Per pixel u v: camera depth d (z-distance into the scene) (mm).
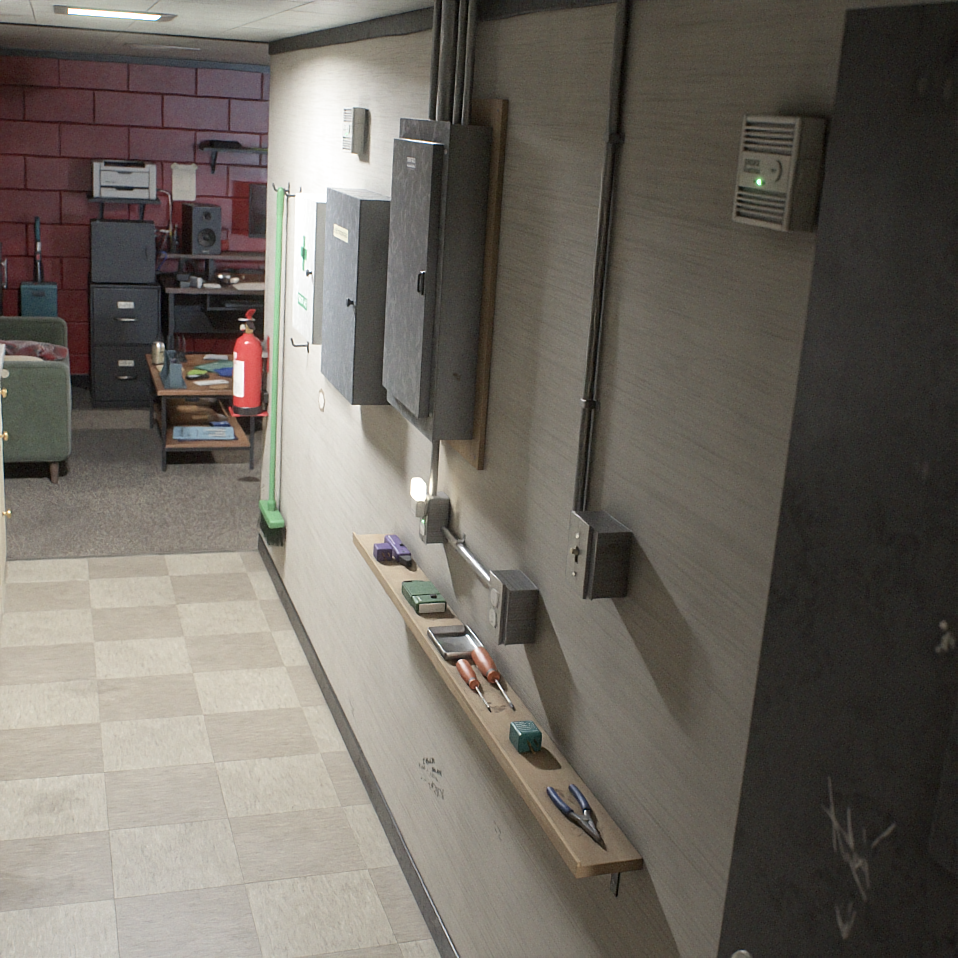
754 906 1256
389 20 3072
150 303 7478
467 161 2357
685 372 1680
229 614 4664
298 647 4423
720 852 1620
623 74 1838
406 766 3121
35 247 7628
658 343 1754
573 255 2034
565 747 2119
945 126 962
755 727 1245
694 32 1631
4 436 4475
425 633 2584
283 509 4759
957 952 979
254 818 3346
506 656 2392
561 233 2080
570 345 2055
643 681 1826
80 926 2856
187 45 5588
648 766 1817
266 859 3167
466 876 2669
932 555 994
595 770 2000
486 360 2433
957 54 946
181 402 7121
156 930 2863
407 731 3103
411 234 2517
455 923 2755
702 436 1640
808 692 1158
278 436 4827
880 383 1047
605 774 1963
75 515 5625
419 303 2474
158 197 7919
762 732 1233
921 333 997
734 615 1573
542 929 2243
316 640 4199
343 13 3104
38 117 7573
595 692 1993
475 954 2623
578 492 2001
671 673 1741
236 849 3200
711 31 1588
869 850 1080
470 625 2599
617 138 1852
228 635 4481
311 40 4003
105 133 7716
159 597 4775
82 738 3694
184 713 3890
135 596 4768
